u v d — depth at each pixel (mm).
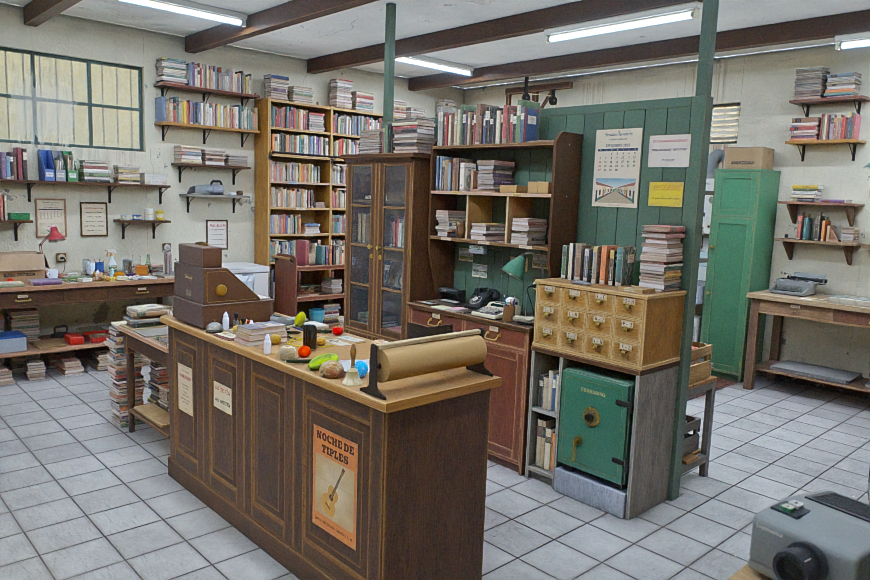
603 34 6338
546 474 4120
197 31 6828
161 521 3528
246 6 5819
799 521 1237
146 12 6147
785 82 6680
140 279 6385
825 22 5460
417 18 6008
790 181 6706
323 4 5260
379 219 5195
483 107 4581
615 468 3731
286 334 3431
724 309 6799
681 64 7435
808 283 6388
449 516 2829
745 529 3676
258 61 7654
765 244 6732
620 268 3863
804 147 6587
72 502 3701
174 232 7252
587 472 3995
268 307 3870
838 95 6178
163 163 7087
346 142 8251
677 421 3930
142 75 6886
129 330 4541
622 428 3683
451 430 2774
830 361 6550
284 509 3119
